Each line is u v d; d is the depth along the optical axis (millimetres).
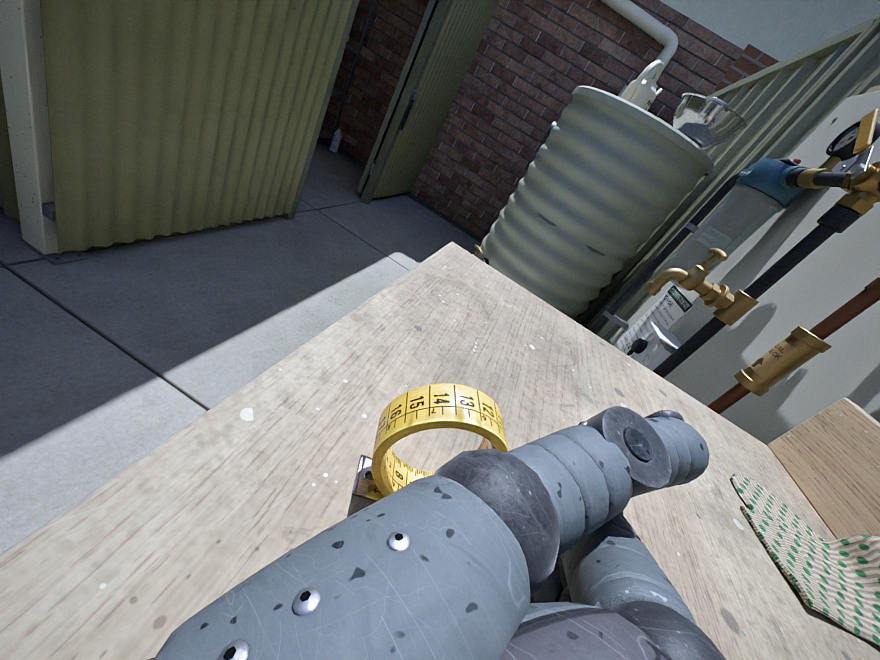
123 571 106
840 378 509
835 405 428
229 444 148
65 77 928
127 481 123
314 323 1569
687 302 983
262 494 140
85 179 1099
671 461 75
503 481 53
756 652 197
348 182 3262
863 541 297
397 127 2721
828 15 2468
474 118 3383
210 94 1298
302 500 145
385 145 2800
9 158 1081
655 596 53
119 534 112
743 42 2646
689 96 1217
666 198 1280
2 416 817
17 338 956
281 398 177
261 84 1460
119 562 107
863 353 501
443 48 2635
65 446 829
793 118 1198
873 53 1047
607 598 54
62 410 880
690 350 720
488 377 279
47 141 1014
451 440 209
